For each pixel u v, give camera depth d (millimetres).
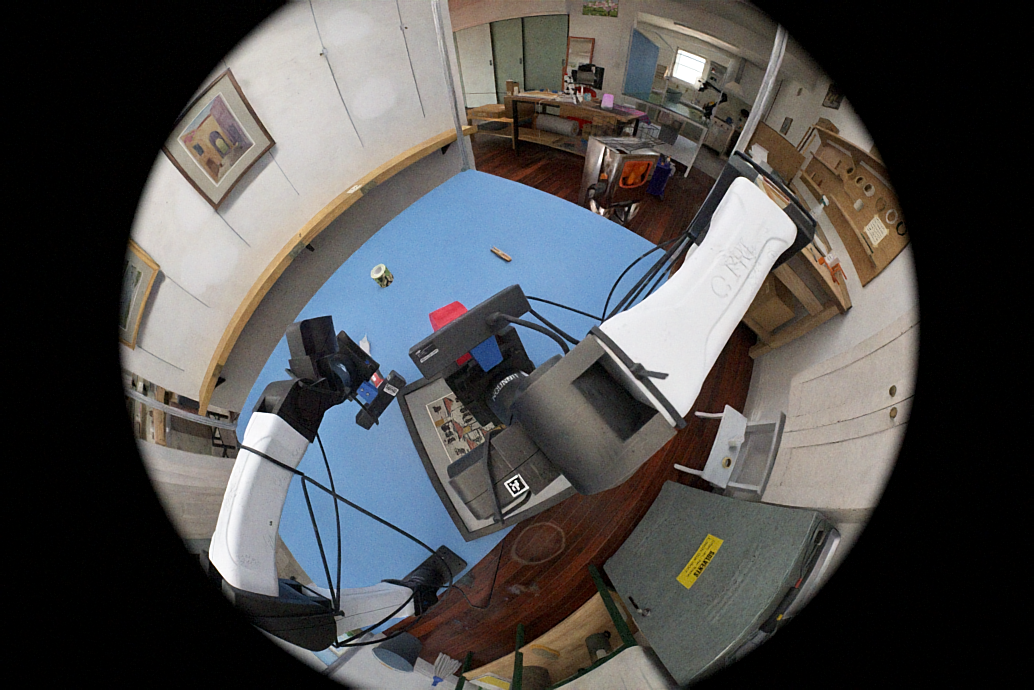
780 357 858
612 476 86
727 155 2846
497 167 2131
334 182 593
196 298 243
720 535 339
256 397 435
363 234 860
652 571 438
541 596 645
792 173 868
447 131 817
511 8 1210
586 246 612
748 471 668
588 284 556
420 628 465
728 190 103
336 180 595
